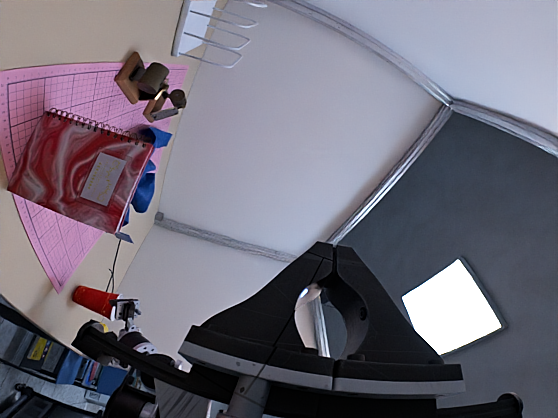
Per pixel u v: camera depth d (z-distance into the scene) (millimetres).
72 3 129
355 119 815
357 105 779
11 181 164
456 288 1134
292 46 649
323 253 104
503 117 478
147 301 789
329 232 1217
